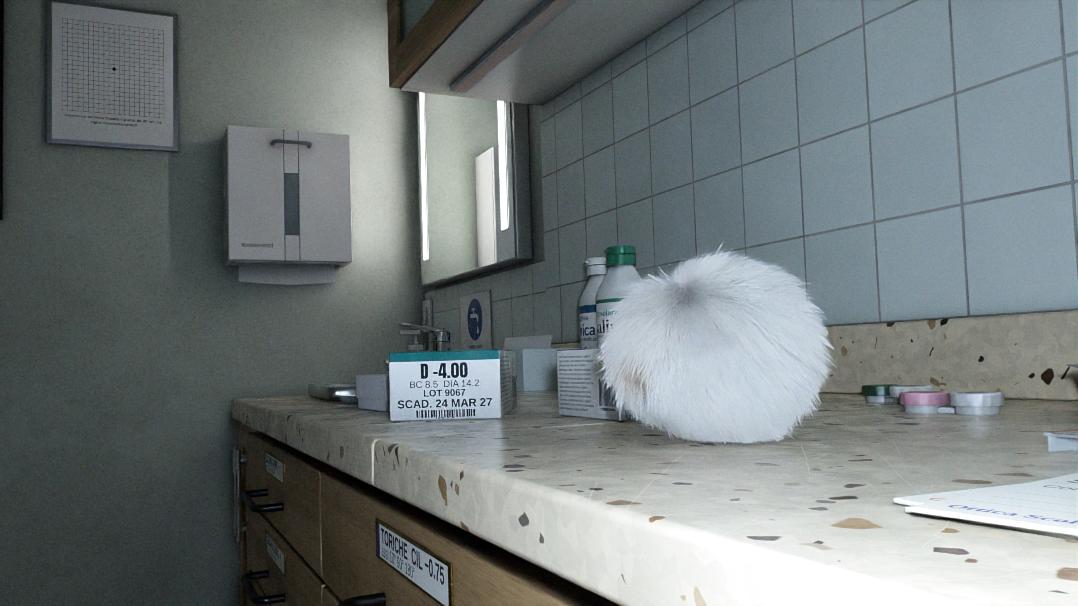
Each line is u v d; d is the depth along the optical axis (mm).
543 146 1545
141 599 1869
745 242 1035
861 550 197
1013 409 602
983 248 745
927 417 557
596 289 1081
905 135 819
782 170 975
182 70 1977
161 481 1901
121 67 1913
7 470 1780
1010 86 721
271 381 2014
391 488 487
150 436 1898
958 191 767
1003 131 727
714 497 275
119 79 1910
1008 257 723
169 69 1956
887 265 840
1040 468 316
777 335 410
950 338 764
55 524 1810
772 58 990
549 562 301
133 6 1942
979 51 747
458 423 636
